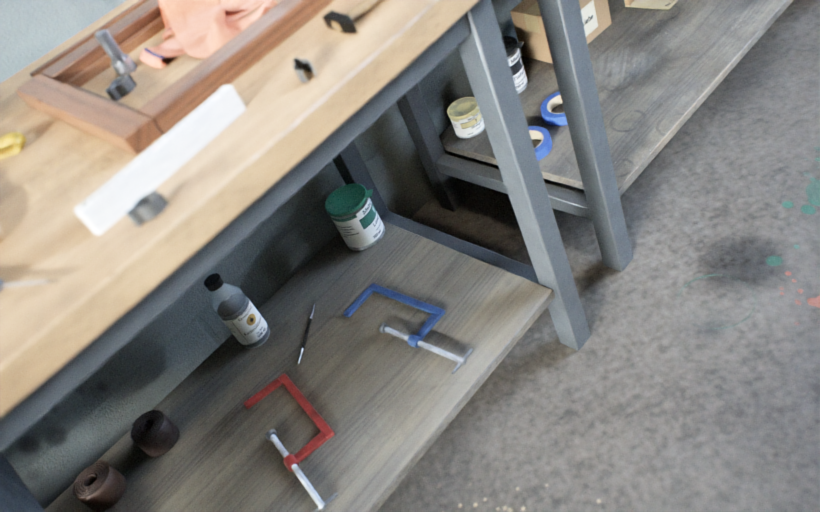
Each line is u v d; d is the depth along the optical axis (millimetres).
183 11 1215
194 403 1604
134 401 1685
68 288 796
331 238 1935
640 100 1802
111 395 1642
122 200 860
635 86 1847
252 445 1468
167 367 1715
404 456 1329
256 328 1631
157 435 1504
